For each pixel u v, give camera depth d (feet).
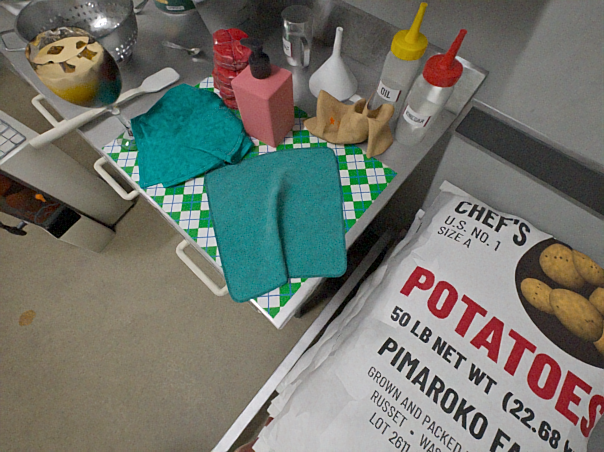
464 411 1.241
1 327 3.946
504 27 1.404
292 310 1.309
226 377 3.697
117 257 4.407
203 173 1.641
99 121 1.816
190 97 1.686
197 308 4.078
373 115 1.599
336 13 1.927
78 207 3.878
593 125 1.440
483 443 1.192
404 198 3.070
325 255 1.418
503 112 1.701
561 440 1.205
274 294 1.338
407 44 1.380
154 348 3.843
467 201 1.835
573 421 1.230
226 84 1.635
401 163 1.686
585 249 1.985
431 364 1.322
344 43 2.061
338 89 1.850
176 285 4.222
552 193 1.856
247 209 1.530
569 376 1.304
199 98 1.711
